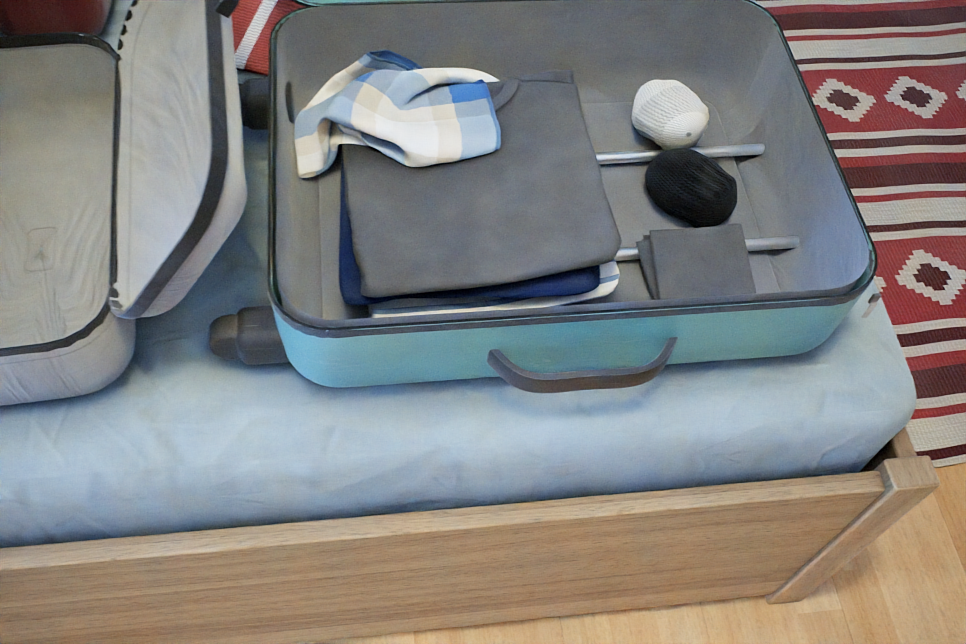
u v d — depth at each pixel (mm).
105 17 1036
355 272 838
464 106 924
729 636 1231
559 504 906
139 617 999
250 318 791
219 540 865
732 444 873
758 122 998
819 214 880
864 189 1671
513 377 771
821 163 871
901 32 1914
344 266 844
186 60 866
